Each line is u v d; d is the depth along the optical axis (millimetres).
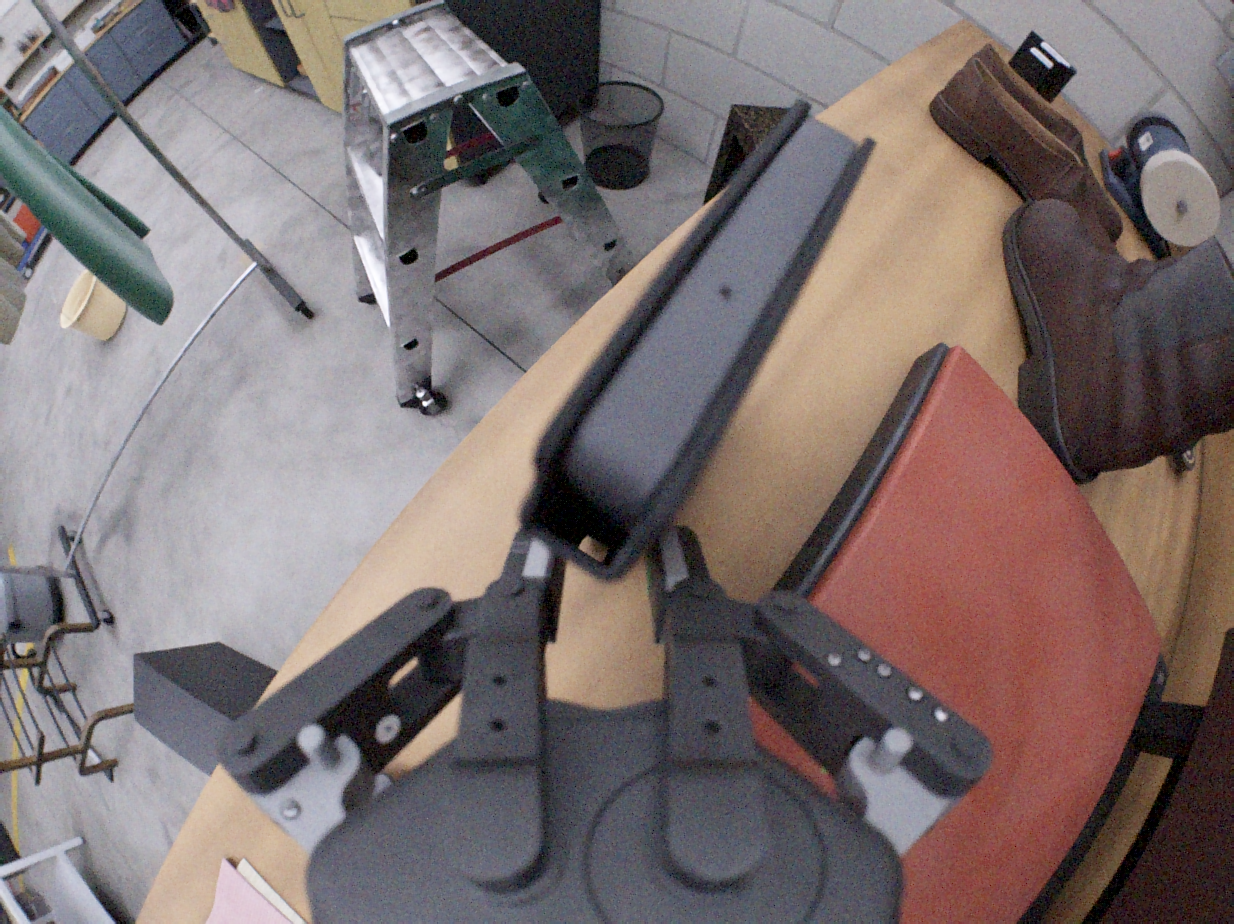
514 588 94
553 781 55
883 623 169
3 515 904
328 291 1206
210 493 1056
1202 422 102
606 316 236
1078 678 165
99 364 1112
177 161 1361
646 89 1091
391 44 497
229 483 1067
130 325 1154
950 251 267
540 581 103
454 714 191
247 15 874
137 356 1129
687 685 66
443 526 209
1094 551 182
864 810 54
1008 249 265
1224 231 239
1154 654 169
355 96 604
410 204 570
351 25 741
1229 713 69
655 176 1347
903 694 66
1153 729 143
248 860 155
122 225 593
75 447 1033
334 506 1078
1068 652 168
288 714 57
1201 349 93
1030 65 307
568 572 208
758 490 221
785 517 219
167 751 855
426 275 734
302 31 851
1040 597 174
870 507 183
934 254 264
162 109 1509
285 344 1164
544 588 104
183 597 982
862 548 175
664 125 1321
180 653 768
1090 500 234
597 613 205
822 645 79
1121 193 328
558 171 672
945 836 146
